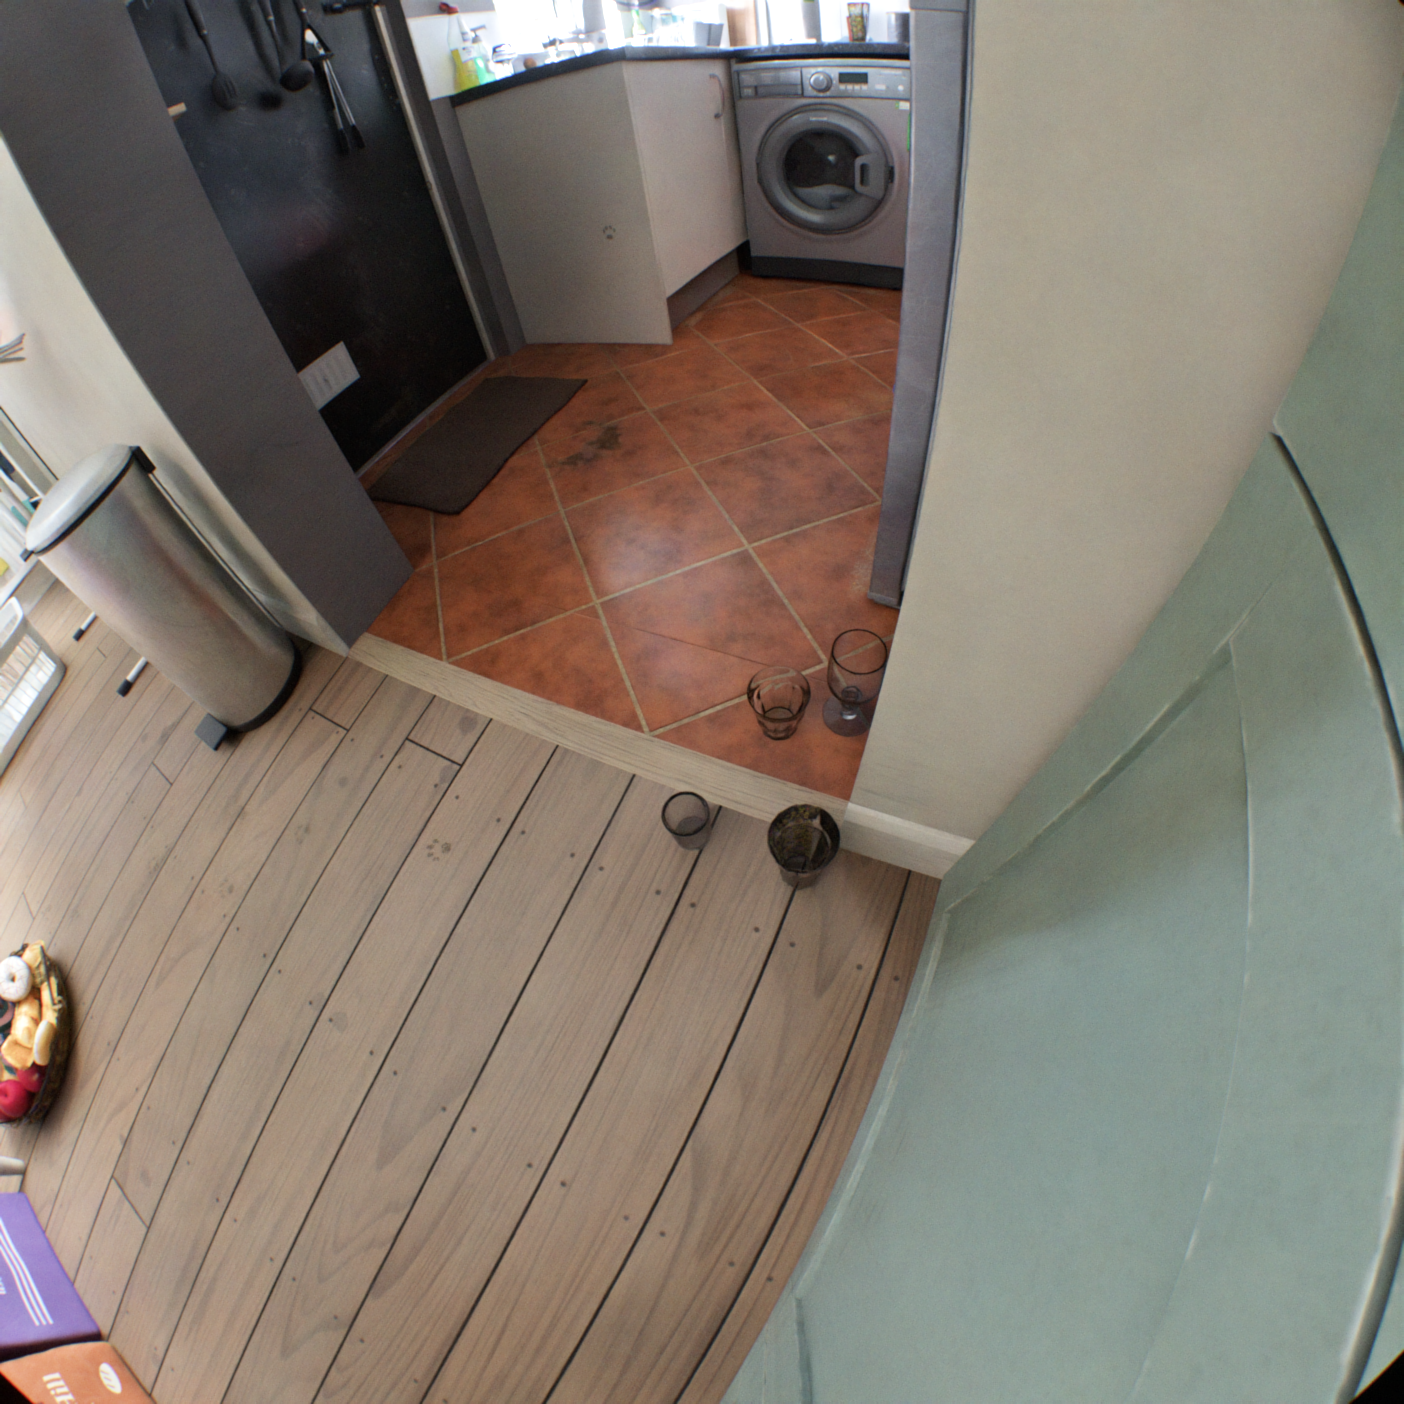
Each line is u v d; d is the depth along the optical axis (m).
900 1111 0.395
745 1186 0.508
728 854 0.749
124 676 1.165
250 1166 0.519
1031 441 0.236
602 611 1.023
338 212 1.060
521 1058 0.620
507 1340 0.398
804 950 0.665
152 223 0.433
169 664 0.783
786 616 0.963
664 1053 0.612
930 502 0.293
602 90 1.004
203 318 0.572
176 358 0.560
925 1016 0.465
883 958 0.644
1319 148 0.074
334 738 0.940
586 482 1.253
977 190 0.158
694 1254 0.463
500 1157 0.546
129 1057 0.602
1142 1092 0.130
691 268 1.585
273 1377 0.316
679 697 0.900
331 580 0.971
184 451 0.644
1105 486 0.233
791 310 1.718
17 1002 0.594
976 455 0.257
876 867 0.711
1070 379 0.202
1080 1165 0.139
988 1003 0.323
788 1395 0.205
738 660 0.925
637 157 1.149
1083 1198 0.126
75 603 1.493
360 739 0.931
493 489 1.296
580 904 0.733
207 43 0.502
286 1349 0.350
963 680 0.397
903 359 0.562
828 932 0.673
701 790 0.804
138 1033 0.630
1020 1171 0.176
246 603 0.906
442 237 1.392
